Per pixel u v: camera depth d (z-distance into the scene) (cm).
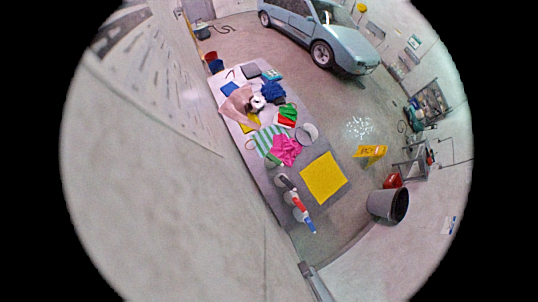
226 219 18.5
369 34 221.1
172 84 20.5
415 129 185.1
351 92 211.9
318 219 157.9
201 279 5.6
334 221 156.2
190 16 246.0
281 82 103.1
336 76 221.2
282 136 87.9
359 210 158.6
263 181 83.7
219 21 307.3
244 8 314.1
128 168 5.5
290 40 252.5
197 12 244.7
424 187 85.7
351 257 109.8
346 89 213.1
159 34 14.9
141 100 9.0
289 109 94.5
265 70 106.7
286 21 191.1
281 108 95.2
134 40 5.6
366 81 226.0
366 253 96.4
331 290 70.9
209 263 8.1
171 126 15.4
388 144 186.5
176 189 11.0
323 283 90.8
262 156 87.4
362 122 195.4
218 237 12.9
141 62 8.7
